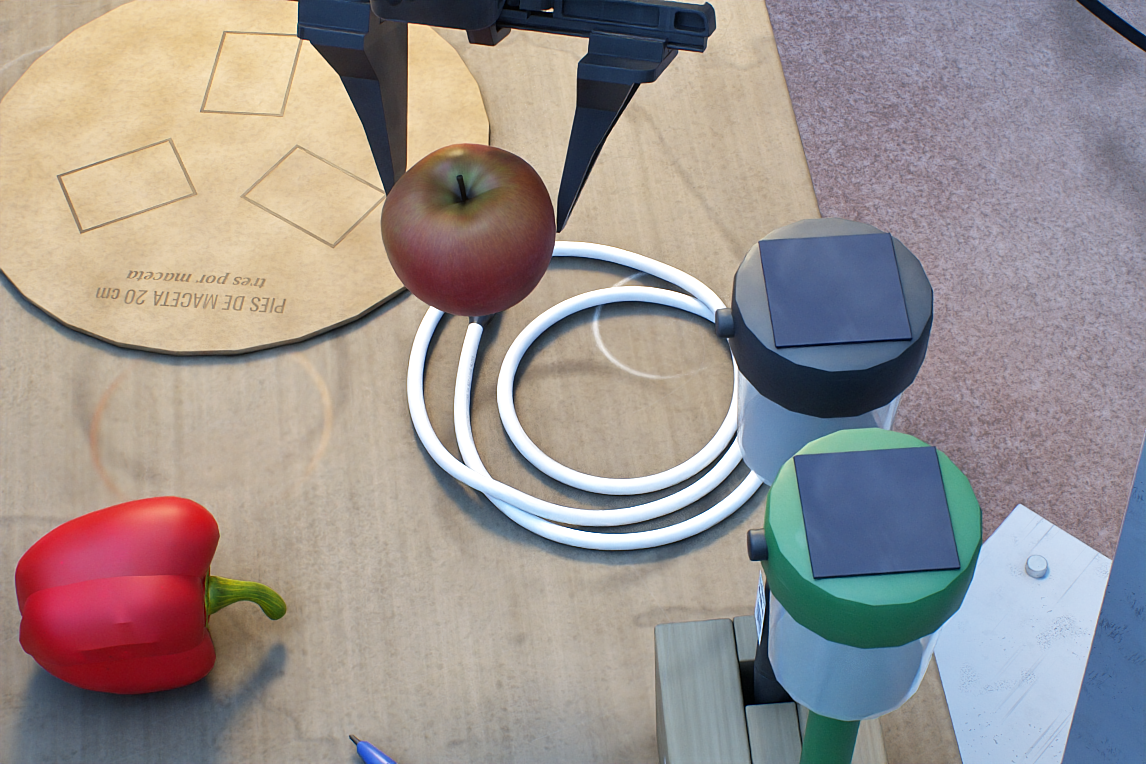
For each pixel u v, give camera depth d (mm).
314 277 1123
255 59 1218
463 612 1009
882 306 687
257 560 1030
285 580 1022
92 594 943
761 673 864
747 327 685
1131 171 2305
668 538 1022
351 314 1108
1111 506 2059
